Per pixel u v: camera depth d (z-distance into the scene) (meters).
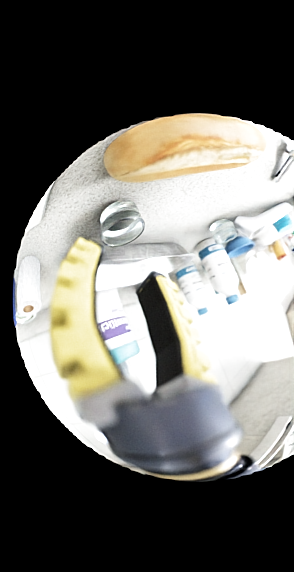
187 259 0.319
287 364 0.596
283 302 1.321
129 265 0.287
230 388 0.550
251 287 0.941
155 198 0.153
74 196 0.078
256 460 0.139
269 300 1.081
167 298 0.091
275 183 0.179
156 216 0.191
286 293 1.499
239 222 0.271
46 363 0.186
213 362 0.542
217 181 0.157
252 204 0.244
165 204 0.173
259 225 0.259
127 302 0.405
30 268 0.082
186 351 0.069
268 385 0.523
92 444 0.128
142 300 0.099
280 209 0.246
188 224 0.250
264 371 0.656
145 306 0.096
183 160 0.060
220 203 0.216
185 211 0.208
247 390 0.567
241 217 0.271
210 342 0.566
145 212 0.172
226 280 0.334
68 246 0.139
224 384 0.538
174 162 0.060
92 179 0.075
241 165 0.082
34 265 0.091
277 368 0.616
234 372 0.594
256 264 1.137
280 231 0.349
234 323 0.695
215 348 0.572
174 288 0.104
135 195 0.132
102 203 0.116
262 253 1.357
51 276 0.160
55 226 0.091
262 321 0.902
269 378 0.572
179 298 0.099
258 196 0.218
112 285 0.261
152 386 0.372
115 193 0.113
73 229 0.120
